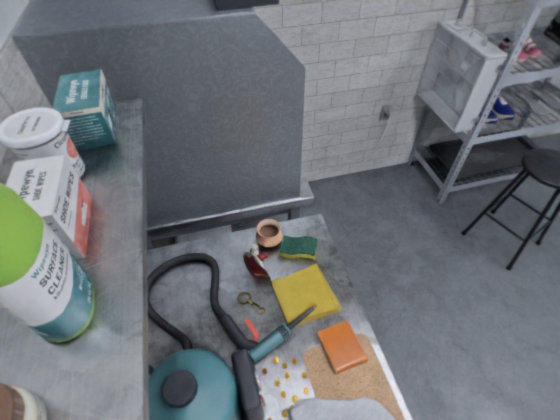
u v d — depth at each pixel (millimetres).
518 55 1796
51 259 323
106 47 735
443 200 2408
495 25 2027
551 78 2404
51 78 751
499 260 2131
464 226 2304
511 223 2319
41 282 309
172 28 742
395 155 2622
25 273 292
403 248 2190
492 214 2371
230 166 1060
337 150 2428
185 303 983
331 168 2545
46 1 799
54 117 484
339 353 871
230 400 673
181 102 869
